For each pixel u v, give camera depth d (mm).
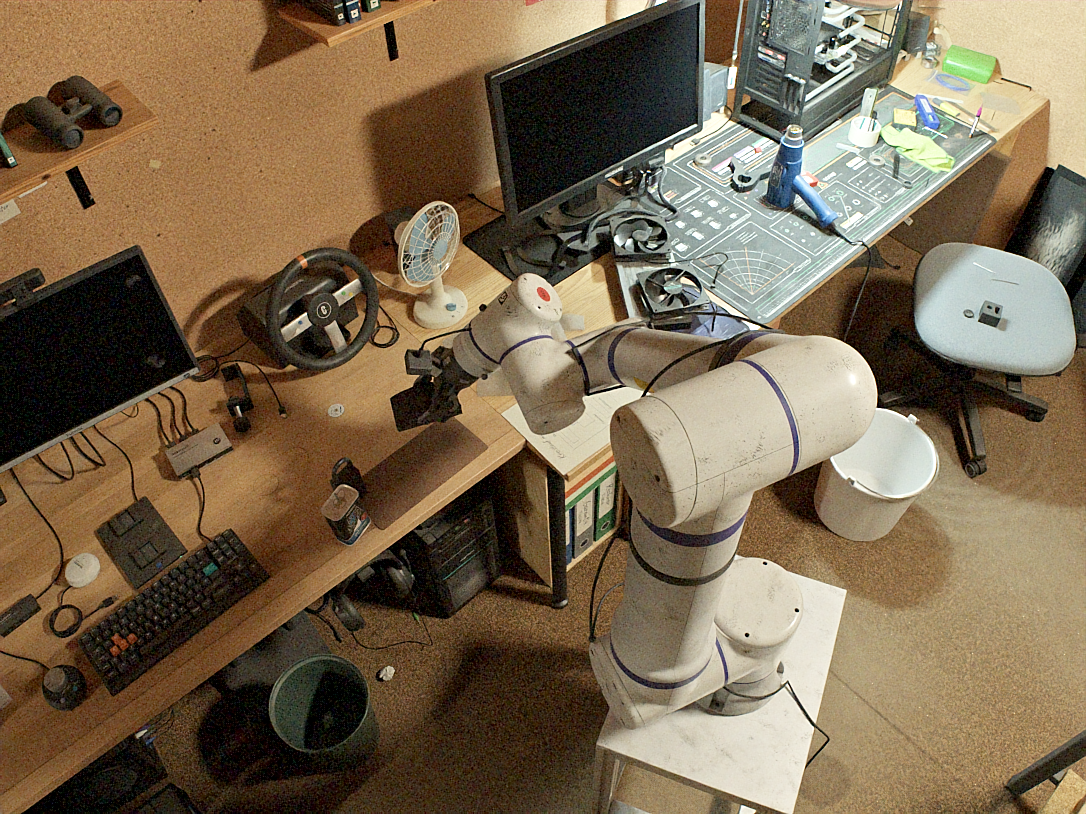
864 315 3009
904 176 2325
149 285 1431
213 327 1978
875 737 2073
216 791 2025
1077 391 2764
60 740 1386
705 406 816
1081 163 2648
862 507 2280
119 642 1473
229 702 2174
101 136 1342
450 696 2181
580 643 2267
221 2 1519
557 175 1919
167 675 1467
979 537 2426
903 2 2428
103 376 1491
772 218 2213
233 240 1873
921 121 2504
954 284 2435
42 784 1335
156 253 1751
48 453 1788
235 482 1730
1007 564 2365
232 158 1745
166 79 1537
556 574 2172
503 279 2091
